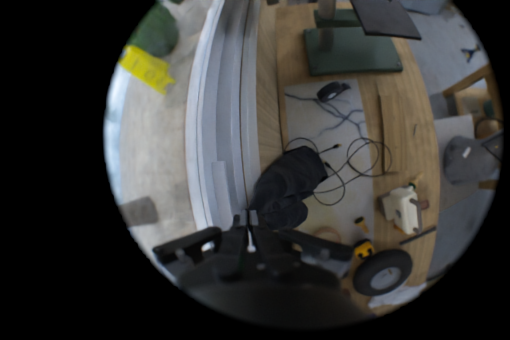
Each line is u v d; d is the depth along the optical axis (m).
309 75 0.574
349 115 0.542
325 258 0.082
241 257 0.066
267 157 0.379
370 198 0.499
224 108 0.230
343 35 0.557
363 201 0.500
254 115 0.288
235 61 0.246
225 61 0.242
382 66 0.528
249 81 0.274
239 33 0.258
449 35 1.435
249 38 0.278
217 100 0.233
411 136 0.516
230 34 0.252
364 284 0.380
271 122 0.455
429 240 0.445
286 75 0.581
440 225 1.157
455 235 1.098
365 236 0.480
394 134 0.504
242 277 0.053
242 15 0.266
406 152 0.492
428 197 0.477
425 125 0.515
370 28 0.354
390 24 0.352
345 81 0.559
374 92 0.548
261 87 0.387
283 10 0.635
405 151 0.493
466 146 0.438
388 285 0.375
